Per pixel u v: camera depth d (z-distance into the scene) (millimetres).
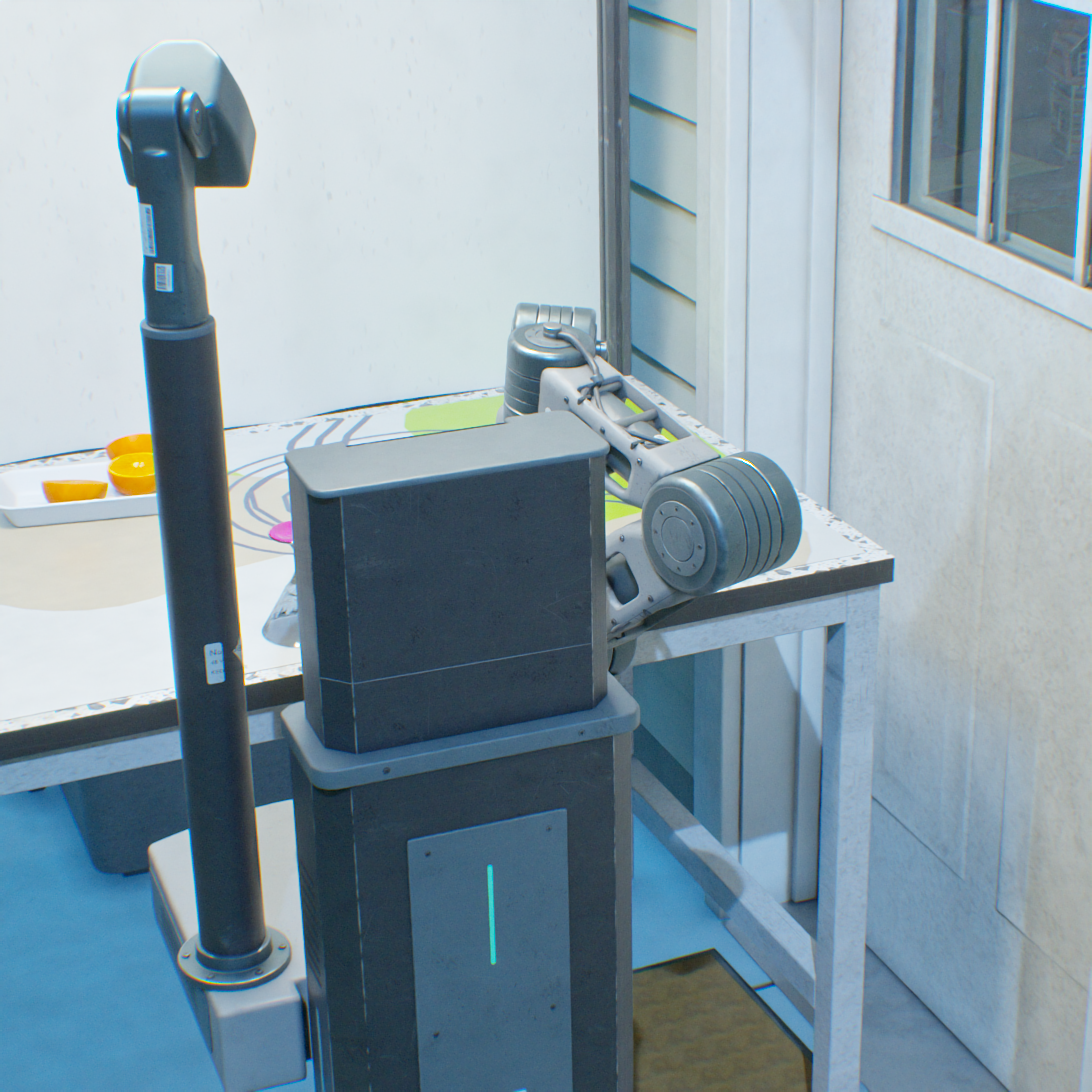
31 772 2046
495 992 1686
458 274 2785
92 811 3143
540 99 2749
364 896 1617
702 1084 2733
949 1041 2803
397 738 1596
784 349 2794
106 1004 2934
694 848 2843
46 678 2107
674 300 2948
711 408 2836
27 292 2585
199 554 1621
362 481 1522
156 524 2455
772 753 3014
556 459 1560
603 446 1575
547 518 1575
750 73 2647
